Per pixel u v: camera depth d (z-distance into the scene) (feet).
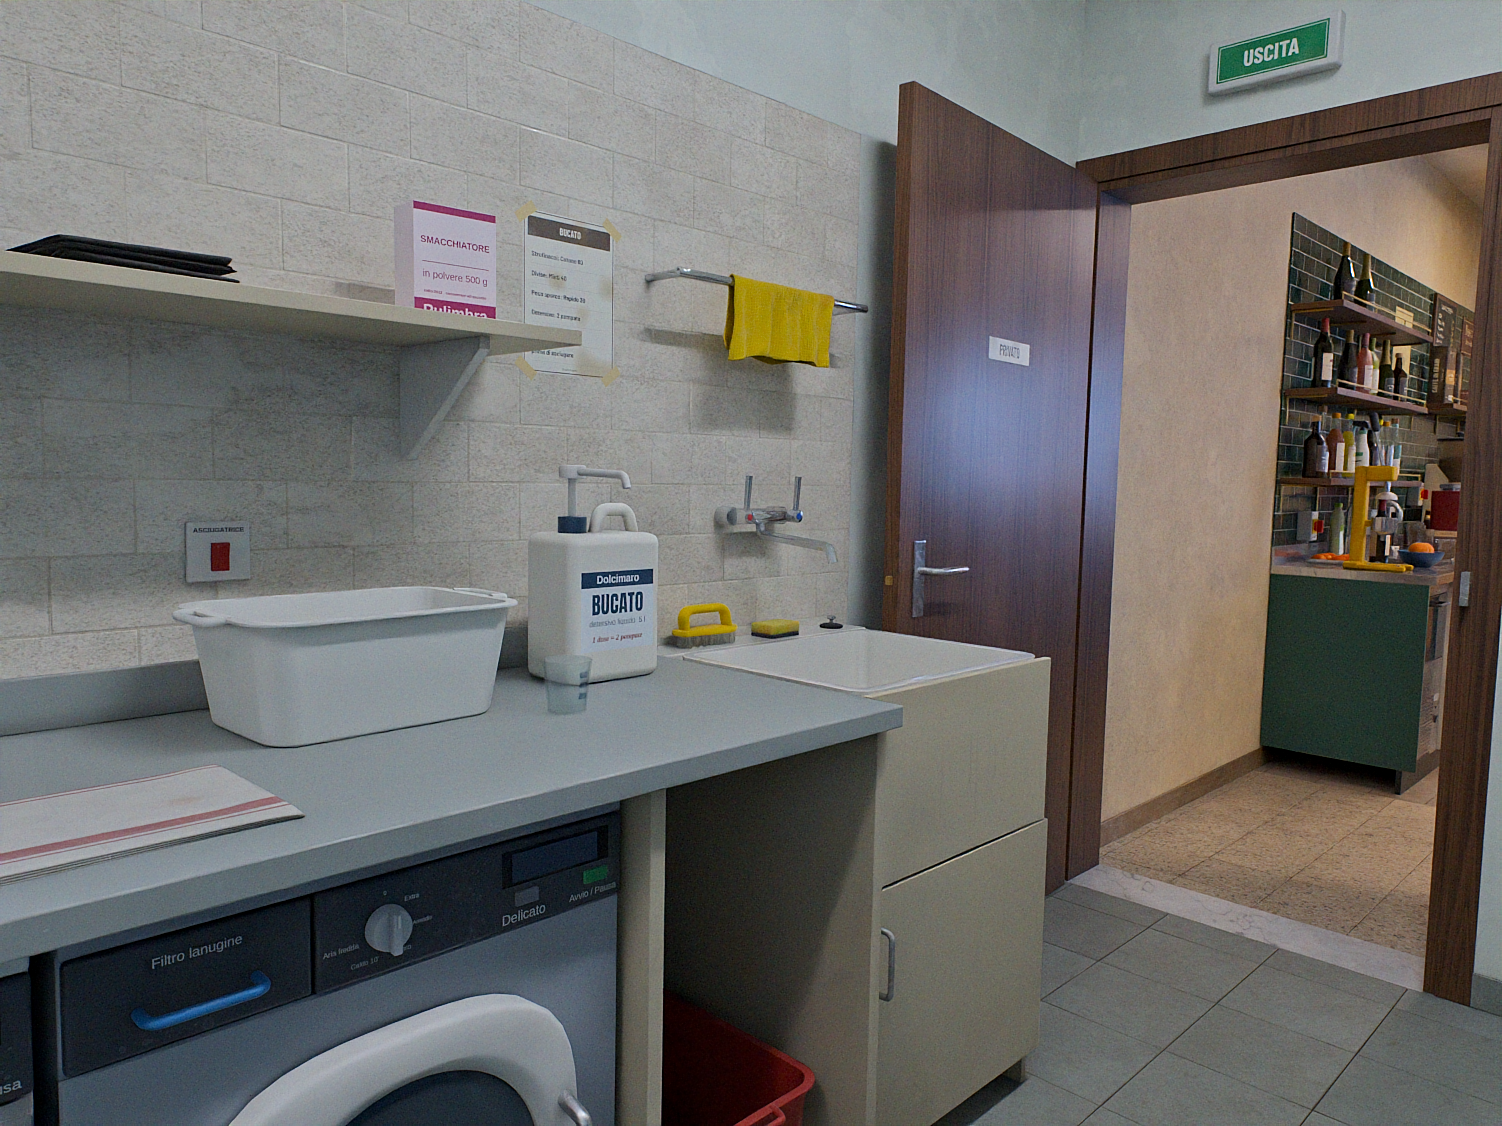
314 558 5.286
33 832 3.193
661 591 6.943
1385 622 14.143
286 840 3.211
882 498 8.565
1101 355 10.500
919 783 5.903
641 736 4.553
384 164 5.395
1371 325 16.098
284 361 5.115
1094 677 10.913
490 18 5.760
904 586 8.021
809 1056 5.741
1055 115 10.033
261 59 4.942
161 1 4.634
